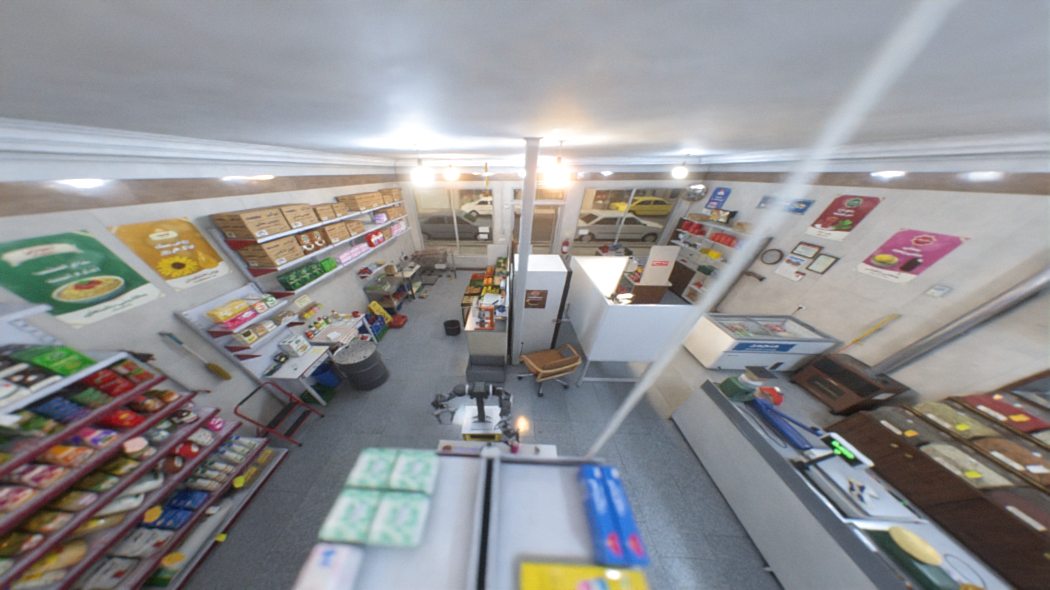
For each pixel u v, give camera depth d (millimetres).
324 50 479
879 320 2699
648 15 378
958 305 2229
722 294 4579
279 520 2013
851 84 693
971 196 2183
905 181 2551
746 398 2170
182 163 1910
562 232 6164
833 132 246
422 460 804
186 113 975
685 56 515
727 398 2078
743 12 372
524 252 2370
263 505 2104
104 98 774
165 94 739
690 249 5198
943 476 1923
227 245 2191
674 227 5935
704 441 2295
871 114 1077
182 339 1952
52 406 1180
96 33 416
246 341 2167
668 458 2427
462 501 790
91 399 1292
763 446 1771
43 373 1151
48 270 1372
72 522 1243
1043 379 1859
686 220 5517
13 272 1275
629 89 723
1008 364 2000
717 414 2165
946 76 637
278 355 2656
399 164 4685
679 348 3923
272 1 341
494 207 5834
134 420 1447
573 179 5343
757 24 403
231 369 2309
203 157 1787
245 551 1849
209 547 1835
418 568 657
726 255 4607
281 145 2139
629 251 5016
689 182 5267
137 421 1458
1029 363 1920
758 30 421
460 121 1167
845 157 2492
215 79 624
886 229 2669
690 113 1034
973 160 2173
